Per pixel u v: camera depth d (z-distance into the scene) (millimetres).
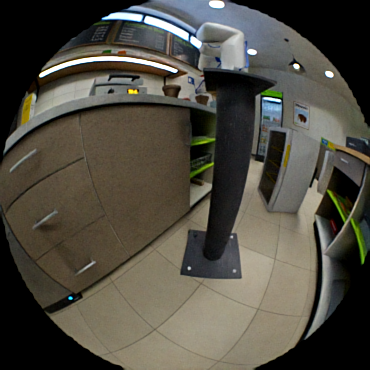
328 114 1033
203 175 1384
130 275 558
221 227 508
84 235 338
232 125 309
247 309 356
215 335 245
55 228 219
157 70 719
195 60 1038
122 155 415
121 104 334
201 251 743
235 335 220
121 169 431
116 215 463
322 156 1579
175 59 859
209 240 594
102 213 402
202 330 283
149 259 685
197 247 773
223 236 539
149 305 406
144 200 580
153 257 702
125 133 391
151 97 391
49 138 151
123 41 309
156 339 214
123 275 547
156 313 368
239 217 1042
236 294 459
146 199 589
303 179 801
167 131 558
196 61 1060
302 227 802
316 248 536
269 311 294
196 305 426
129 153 438
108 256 455
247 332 216
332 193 538
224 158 372
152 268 628
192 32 727
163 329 282
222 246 589
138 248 627
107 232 437
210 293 488
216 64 1438
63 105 140
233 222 508
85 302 270
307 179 784
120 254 520
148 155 519
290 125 2151
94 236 381
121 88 369
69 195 269
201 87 760
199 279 573
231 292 477
